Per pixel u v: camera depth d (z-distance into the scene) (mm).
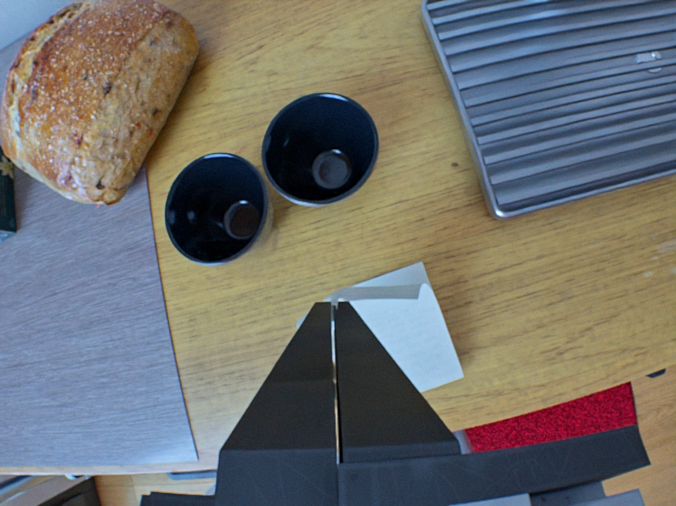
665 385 983
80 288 327
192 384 298
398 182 288
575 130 266
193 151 322
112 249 324
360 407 68
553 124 252
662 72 257
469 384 263
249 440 57
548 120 270
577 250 260
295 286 293
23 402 327
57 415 318
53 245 338
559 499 58
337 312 132
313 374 82
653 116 255
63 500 1100
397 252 283
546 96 272
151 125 295
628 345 245
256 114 315
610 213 258
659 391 985
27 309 337
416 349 246
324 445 56
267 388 76
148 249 317
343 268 288
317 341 104
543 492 52
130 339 311
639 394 997
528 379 256
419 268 278
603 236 258
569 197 246
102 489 1262
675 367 983
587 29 272
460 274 273
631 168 238
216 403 293
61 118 247
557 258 262
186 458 291
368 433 59
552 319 258
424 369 248
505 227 271
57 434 316
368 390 74
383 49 303
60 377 321
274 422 63
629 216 255
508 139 274
